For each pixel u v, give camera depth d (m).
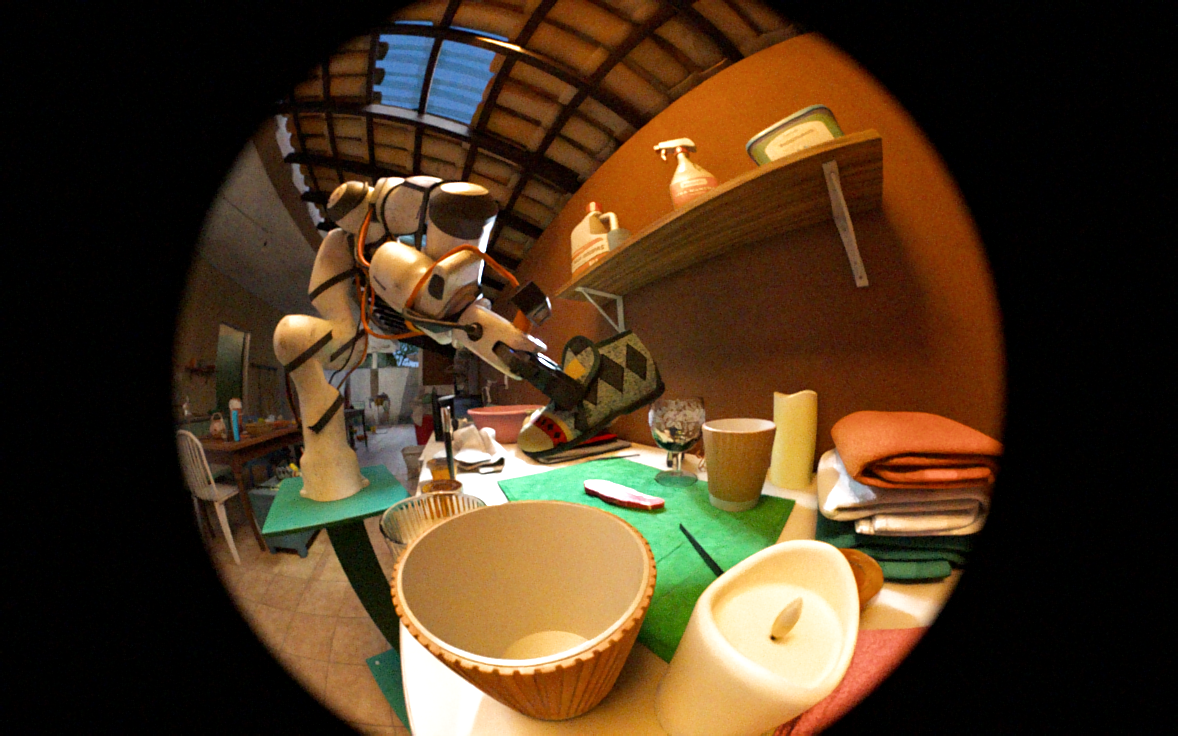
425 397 3.413
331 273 0.293
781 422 0.290
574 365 0.285
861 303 0.219
